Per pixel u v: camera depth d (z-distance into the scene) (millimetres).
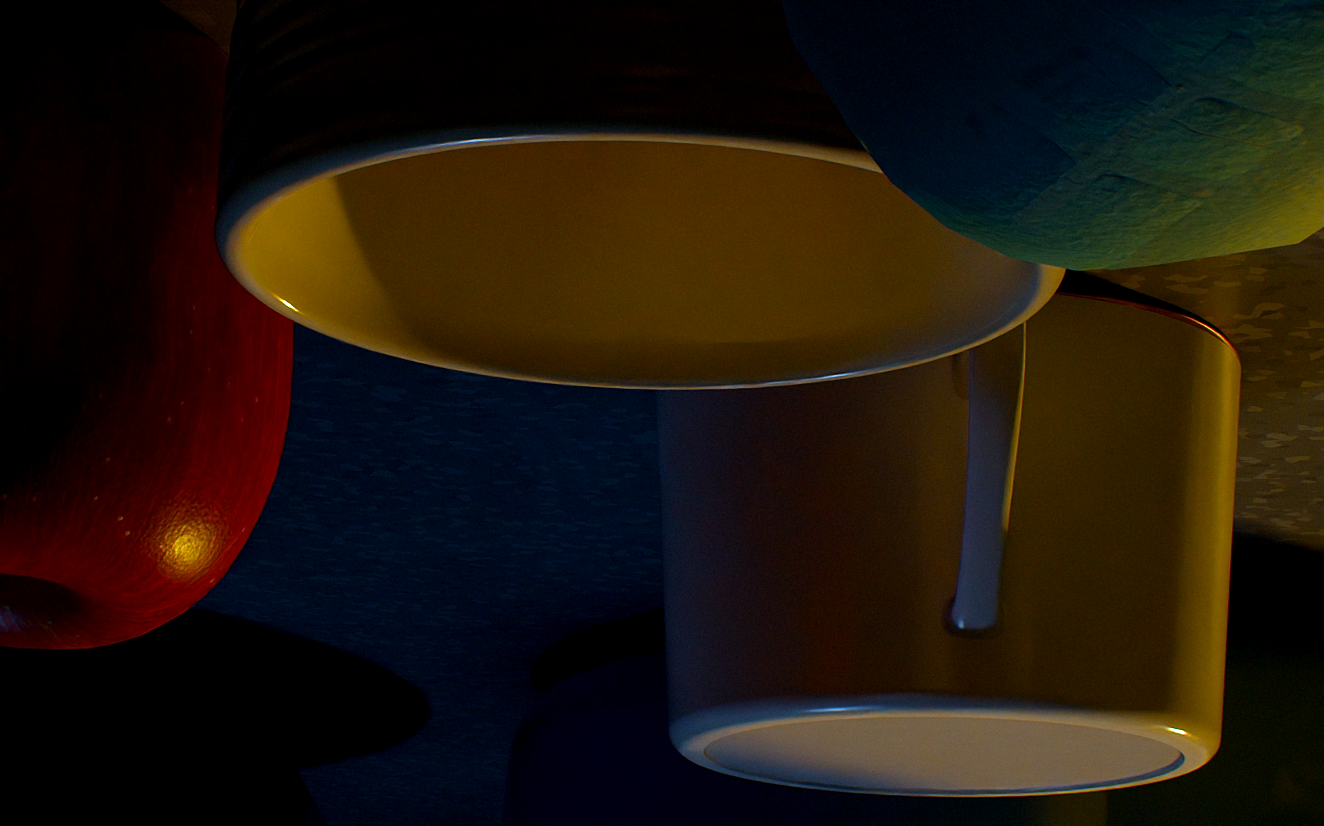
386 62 217
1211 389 457
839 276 265
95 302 335
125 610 358
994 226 102
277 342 361
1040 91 93
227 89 236
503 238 268
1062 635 433
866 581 434
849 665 433
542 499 573
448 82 214
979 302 252
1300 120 90
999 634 431
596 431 527
